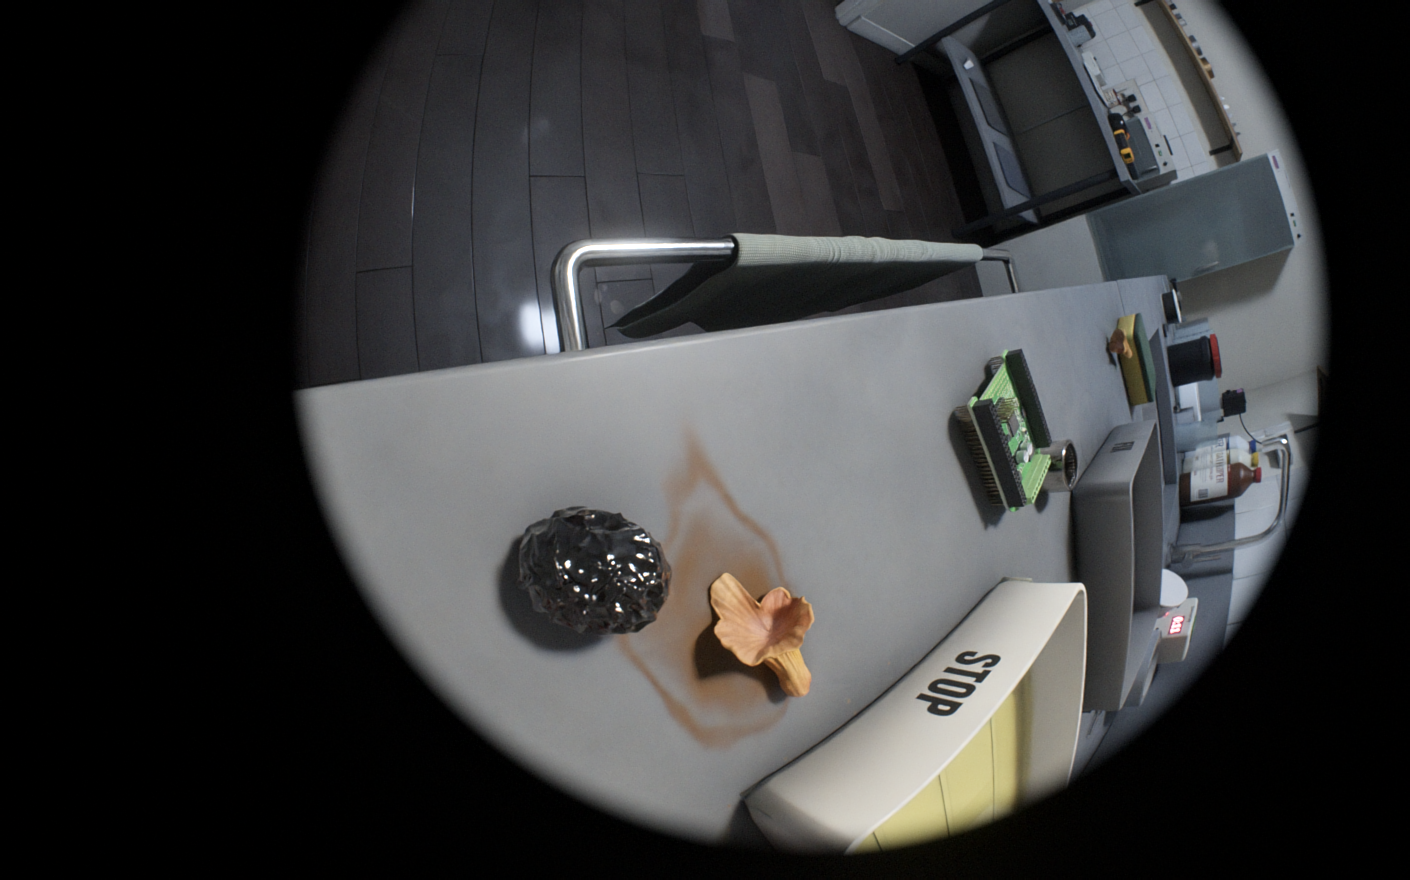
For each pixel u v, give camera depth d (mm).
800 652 131
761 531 133
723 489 128
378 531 65
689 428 126
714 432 131
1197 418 987
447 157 798
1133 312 621
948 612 184
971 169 2491
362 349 622
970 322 240
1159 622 465
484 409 91
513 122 918
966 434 217
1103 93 1777
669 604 109
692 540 119
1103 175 1597
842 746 117
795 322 162
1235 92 1375
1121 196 1911
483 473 87
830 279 302
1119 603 263
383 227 681
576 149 1025
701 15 1388
